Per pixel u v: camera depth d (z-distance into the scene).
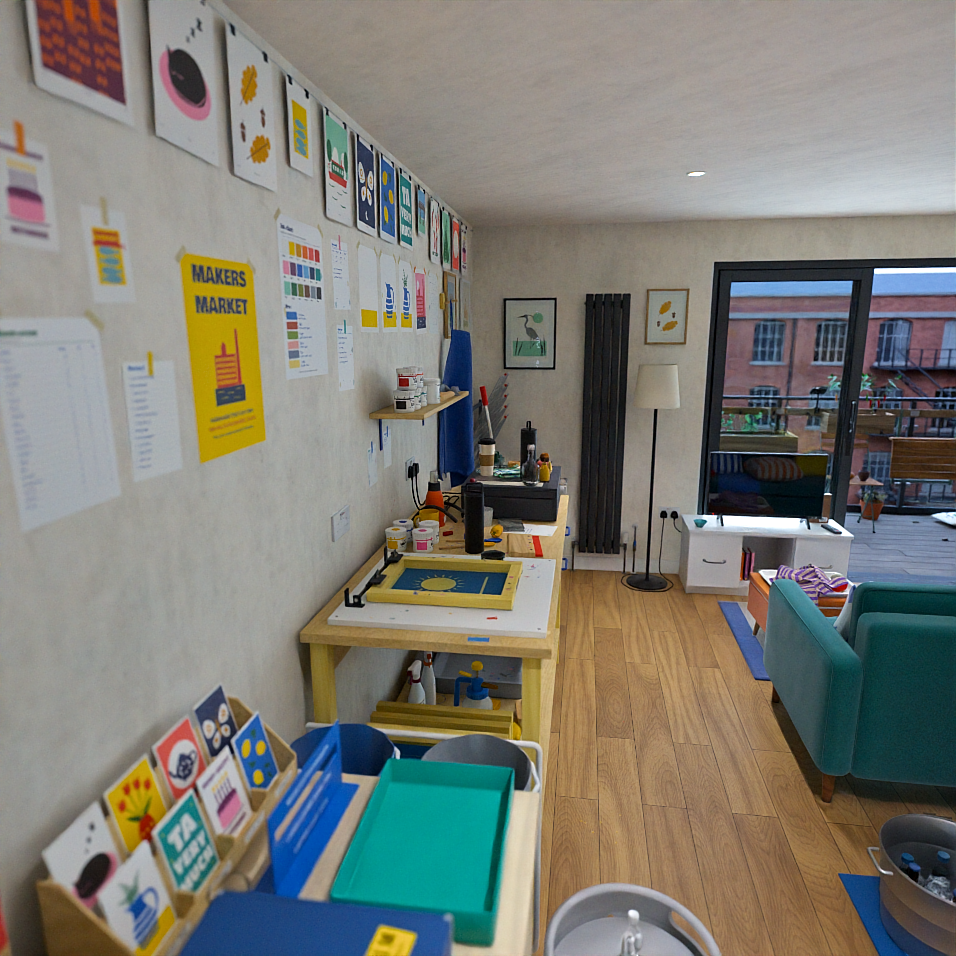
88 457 1.075
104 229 1.096
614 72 1.818
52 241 0.991
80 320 1.050
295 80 1.745
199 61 1.321
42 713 0.998
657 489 4.725
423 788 1.370
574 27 1.547
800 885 2.119
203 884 1.129
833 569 4.269
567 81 1.883
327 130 1.967
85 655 1.082
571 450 4.757
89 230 1.063
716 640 3.789
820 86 1.928
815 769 2.677
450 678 2.824
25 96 0.937
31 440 0.963
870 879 2.134
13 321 0.927
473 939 1.022
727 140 2.477
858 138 2.457
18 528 0.946
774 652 2.968
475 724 2.051
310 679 2.002
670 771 2.668
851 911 2.024
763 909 2.032
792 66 1.781
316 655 1.890
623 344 4.472
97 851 1.015
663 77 1.855
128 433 1.169
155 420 1.241
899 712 2.323
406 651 3.119
